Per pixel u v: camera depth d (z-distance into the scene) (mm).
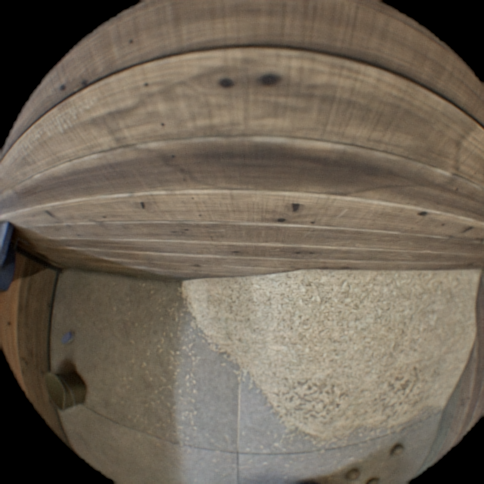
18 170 231
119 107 202
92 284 1266
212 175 363
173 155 309
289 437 915
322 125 249
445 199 356
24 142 171
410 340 944
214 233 603
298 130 262
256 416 978
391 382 913
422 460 615
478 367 705
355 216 475
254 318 1081
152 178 364
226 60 164
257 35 133
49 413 573
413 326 944
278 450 872
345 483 681
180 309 1233
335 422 897
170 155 309
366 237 584
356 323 940
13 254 576
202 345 1150
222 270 1000
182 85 190
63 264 1217
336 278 924
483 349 724
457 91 123
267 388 1045
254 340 1085
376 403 916
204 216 509
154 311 1219
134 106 207
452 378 878
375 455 786
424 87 150
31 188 318
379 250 678
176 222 542
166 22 101
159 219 525
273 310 1014
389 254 712
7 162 177
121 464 658
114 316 1185
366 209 441
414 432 822
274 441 903
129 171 337
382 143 260
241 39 138
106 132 239
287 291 968
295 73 178
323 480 727
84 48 81
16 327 634
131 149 285
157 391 1009
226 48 153
